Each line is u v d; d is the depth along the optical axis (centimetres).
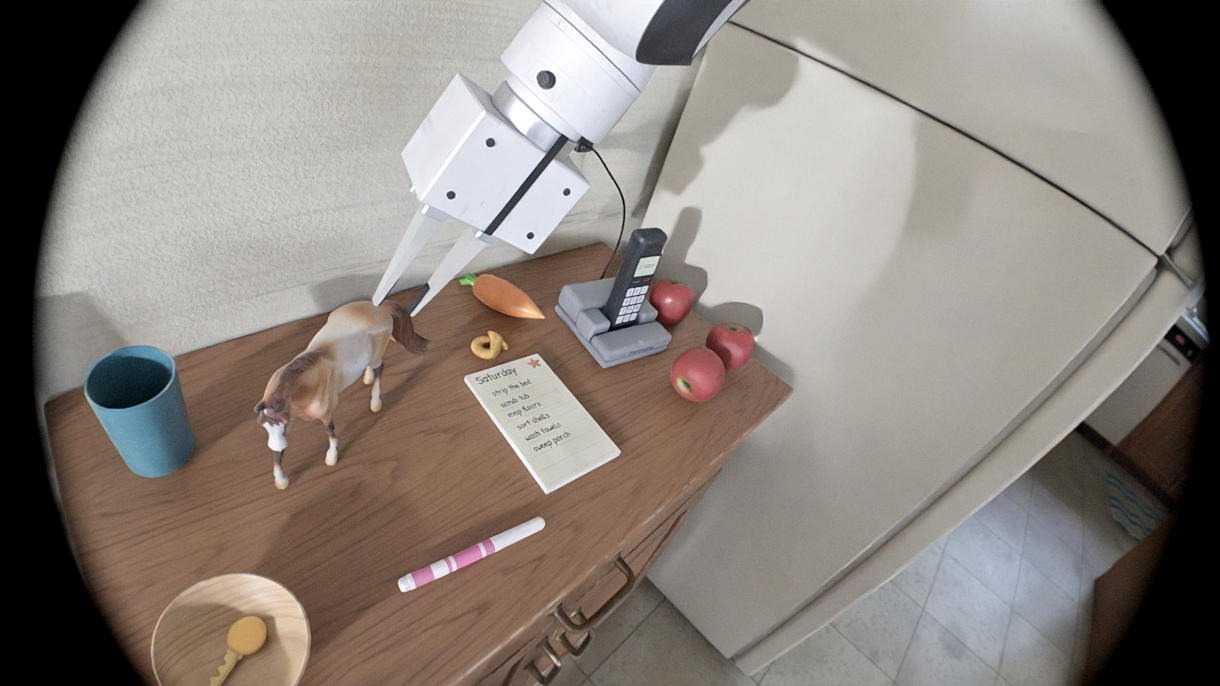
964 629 145.8
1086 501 219.6
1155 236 46.6
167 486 38.4
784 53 68.3
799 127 70.4
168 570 33.8
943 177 60.4
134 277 40.9
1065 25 46.2
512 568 43.5
